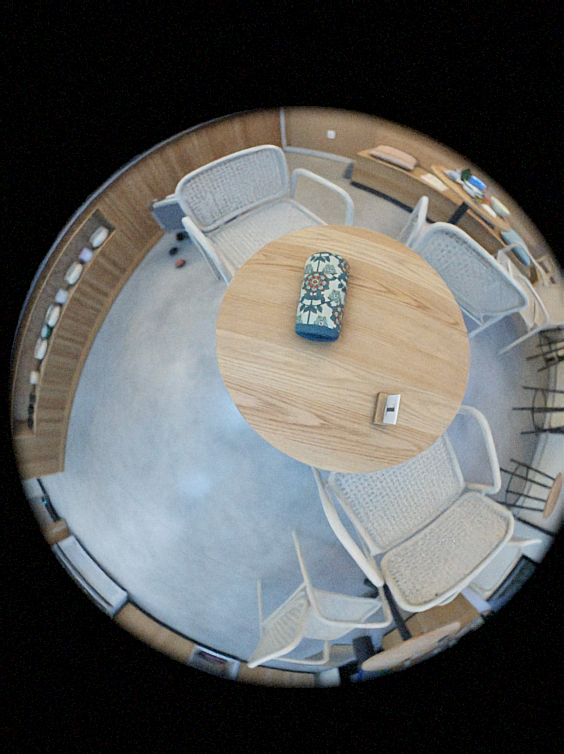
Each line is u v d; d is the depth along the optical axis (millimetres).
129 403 1153
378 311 420
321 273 370
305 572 750
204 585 1087
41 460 763
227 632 1047
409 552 598
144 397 1155
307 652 1028
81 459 1127
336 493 690
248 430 1148
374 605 665
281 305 420
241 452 1142
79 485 1113
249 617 1069
